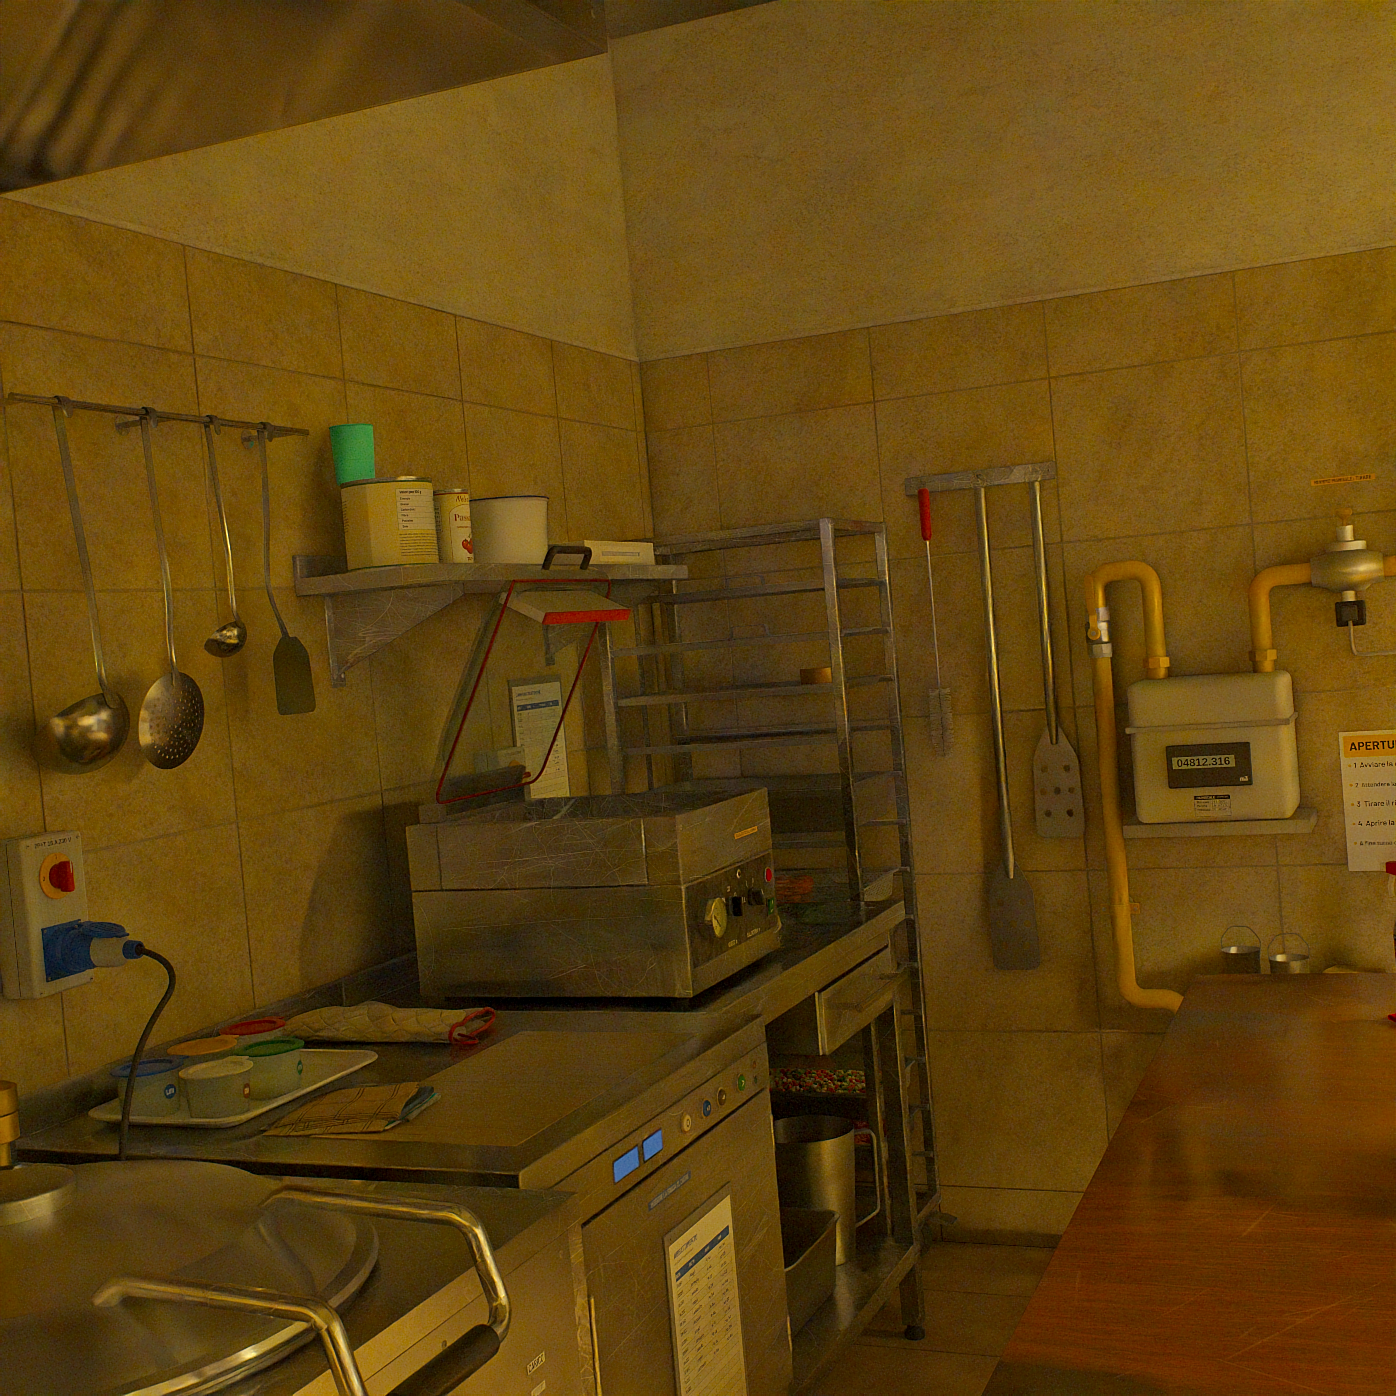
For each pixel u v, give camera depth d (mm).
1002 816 3972
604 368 4122
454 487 3460
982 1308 3722
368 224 3254
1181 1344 1574
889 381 4060
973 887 4056
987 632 3959
